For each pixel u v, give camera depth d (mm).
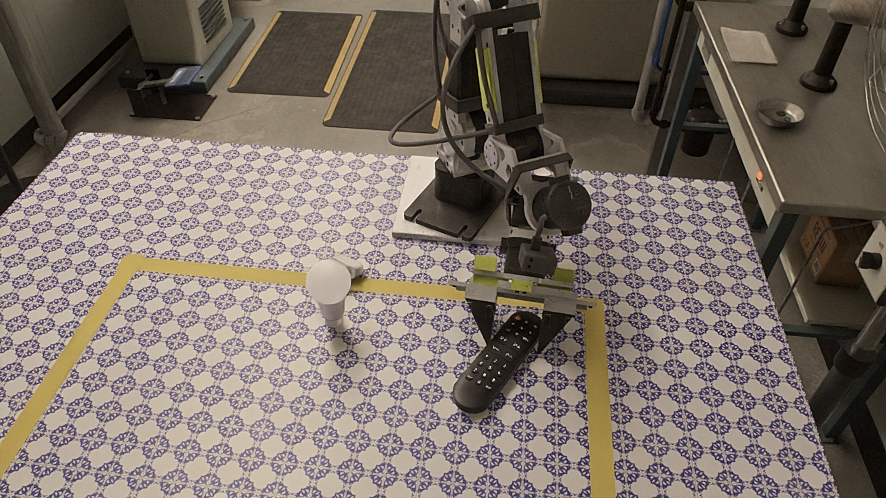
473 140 1007
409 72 3121
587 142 2718
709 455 804
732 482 778
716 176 2553
